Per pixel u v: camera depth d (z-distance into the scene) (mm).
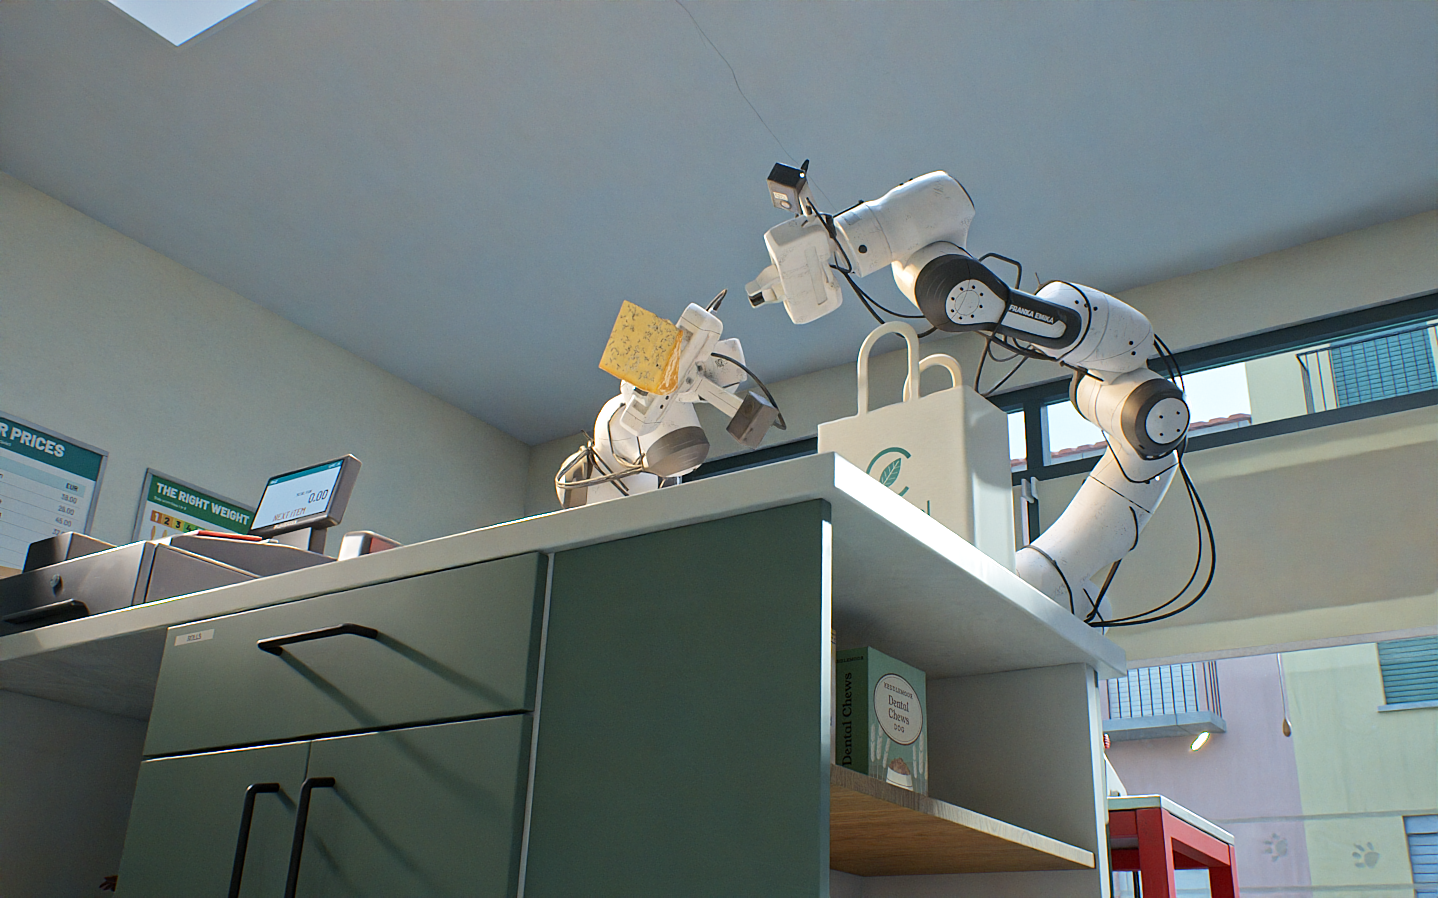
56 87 3681
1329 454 3848
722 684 1228
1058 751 1702
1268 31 3301
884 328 1828
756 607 1237
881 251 1814
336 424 4939
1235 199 3950
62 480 4017
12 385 3954
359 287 4617
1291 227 4072
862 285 4478
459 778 1347
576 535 1377
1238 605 3834
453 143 3846
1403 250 3969
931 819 1320
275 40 3471
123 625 1791
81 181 4093
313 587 1591
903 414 1759
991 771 1743
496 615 1398
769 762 1171
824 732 1159
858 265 1822
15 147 3945
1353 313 4014
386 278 4555
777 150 3818
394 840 1368
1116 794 1966
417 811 1364
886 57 3441
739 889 1145
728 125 3722
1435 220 3946
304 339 4895
